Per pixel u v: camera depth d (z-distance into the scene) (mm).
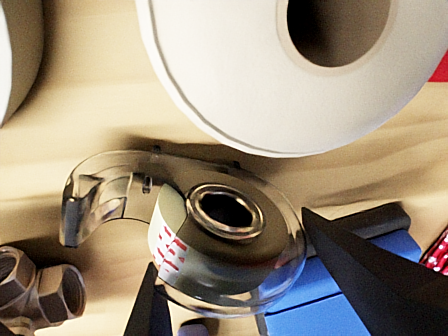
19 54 91
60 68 123
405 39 70
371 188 199
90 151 147
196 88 70
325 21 89
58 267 168
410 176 200
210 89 70
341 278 120
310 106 75
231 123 77
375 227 198
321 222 124
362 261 102
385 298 95
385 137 177
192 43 63
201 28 61
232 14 60
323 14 91
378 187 200
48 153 143
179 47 64
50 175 150
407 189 207
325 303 188
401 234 198
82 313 175
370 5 71
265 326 242
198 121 78
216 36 62
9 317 152
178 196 130
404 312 88
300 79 71
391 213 202
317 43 85
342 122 80
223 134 82
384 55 71
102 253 186
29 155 141
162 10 60
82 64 124
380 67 73
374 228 198
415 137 182
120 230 178
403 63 73
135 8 116
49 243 174
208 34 62
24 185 150
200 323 251
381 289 95
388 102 79
